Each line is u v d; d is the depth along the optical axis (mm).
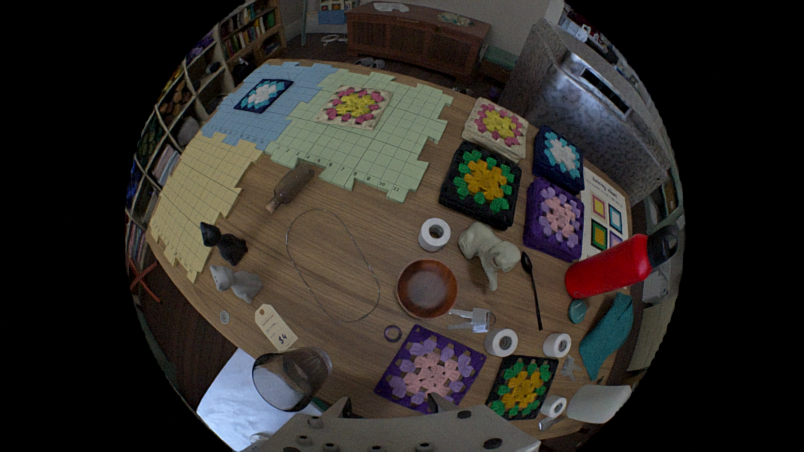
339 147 434
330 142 437
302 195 407
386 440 61
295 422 68
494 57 1393
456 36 1255
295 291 354
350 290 362
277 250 372
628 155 529
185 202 372
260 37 1262
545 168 429
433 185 432
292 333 330
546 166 426
